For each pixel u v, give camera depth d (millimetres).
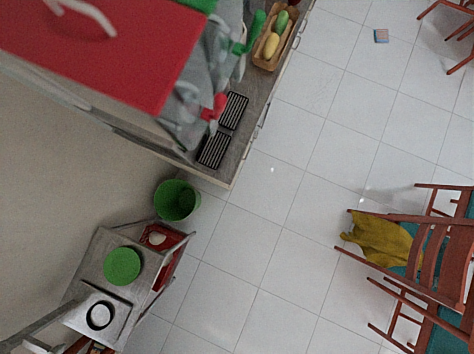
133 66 268
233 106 772
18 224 574
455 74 1799
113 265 868
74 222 780
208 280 1557
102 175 821
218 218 1621
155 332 1506
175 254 1324
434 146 1707
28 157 526
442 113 1748
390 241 1177
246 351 1489
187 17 278
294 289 1549
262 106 841
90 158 725
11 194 524
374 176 1671
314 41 1840
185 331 1507
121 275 863
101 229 897
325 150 1700
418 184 1623
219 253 1584
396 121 1737
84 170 721
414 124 1734
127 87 264
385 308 1532
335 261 1578
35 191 581
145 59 269
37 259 687
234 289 1548
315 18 1873
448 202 1643
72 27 275
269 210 1631
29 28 275
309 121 1735
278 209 1632
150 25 276
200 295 1542
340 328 1513
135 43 272
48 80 395
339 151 1699
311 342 1499
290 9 904
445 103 1761
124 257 873
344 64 1809
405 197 1648
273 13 881
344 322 1518
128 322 845
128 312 836
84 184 749
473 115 1746
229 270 1567
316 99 1763
